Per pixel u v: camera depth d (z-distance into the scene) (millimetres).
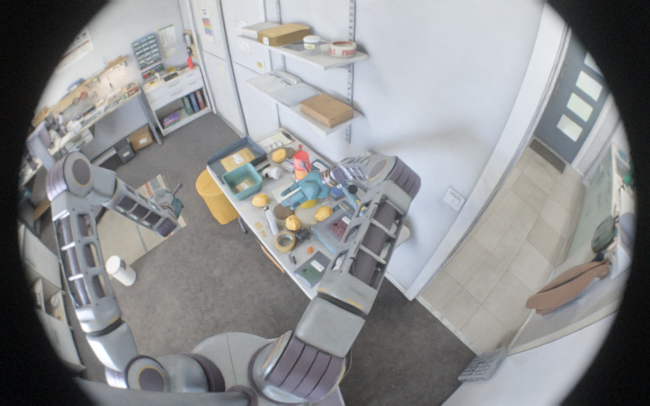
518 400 710
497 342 1632
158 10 2137
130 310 1798
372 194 619
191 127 3251
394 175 619
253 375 545
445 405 1331
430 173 1116
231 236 2258
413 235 1472
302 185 1163
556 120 2712
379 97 1089
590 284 1032
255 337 661
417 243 1482
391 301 1911
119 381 347
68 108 2079
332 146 1623
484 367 1270
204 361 581
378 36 874
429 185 1162
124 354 380
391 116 1104
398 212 628
